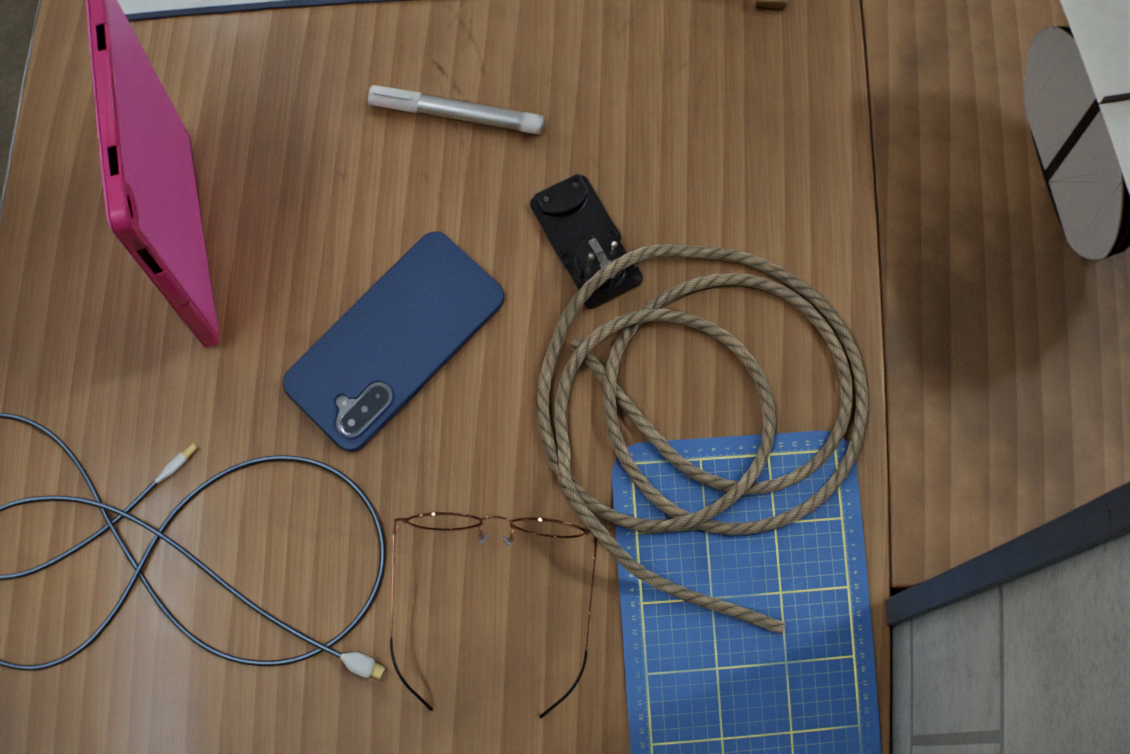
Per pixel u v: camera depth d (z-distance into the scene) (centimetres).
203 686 96.9
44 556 98.9
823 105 108.5
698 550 99.6
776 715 96.8
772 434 100.8
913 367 103.4
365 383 101.3
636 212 106.0
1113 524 57.0
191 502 100.1
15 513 99.6
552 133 107.5
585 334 103.6
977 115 108.6
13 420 101.4
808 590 99.0
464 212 105.8
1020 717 69.5
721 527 99.1
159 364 102.6
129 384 102.2
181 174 99.6
